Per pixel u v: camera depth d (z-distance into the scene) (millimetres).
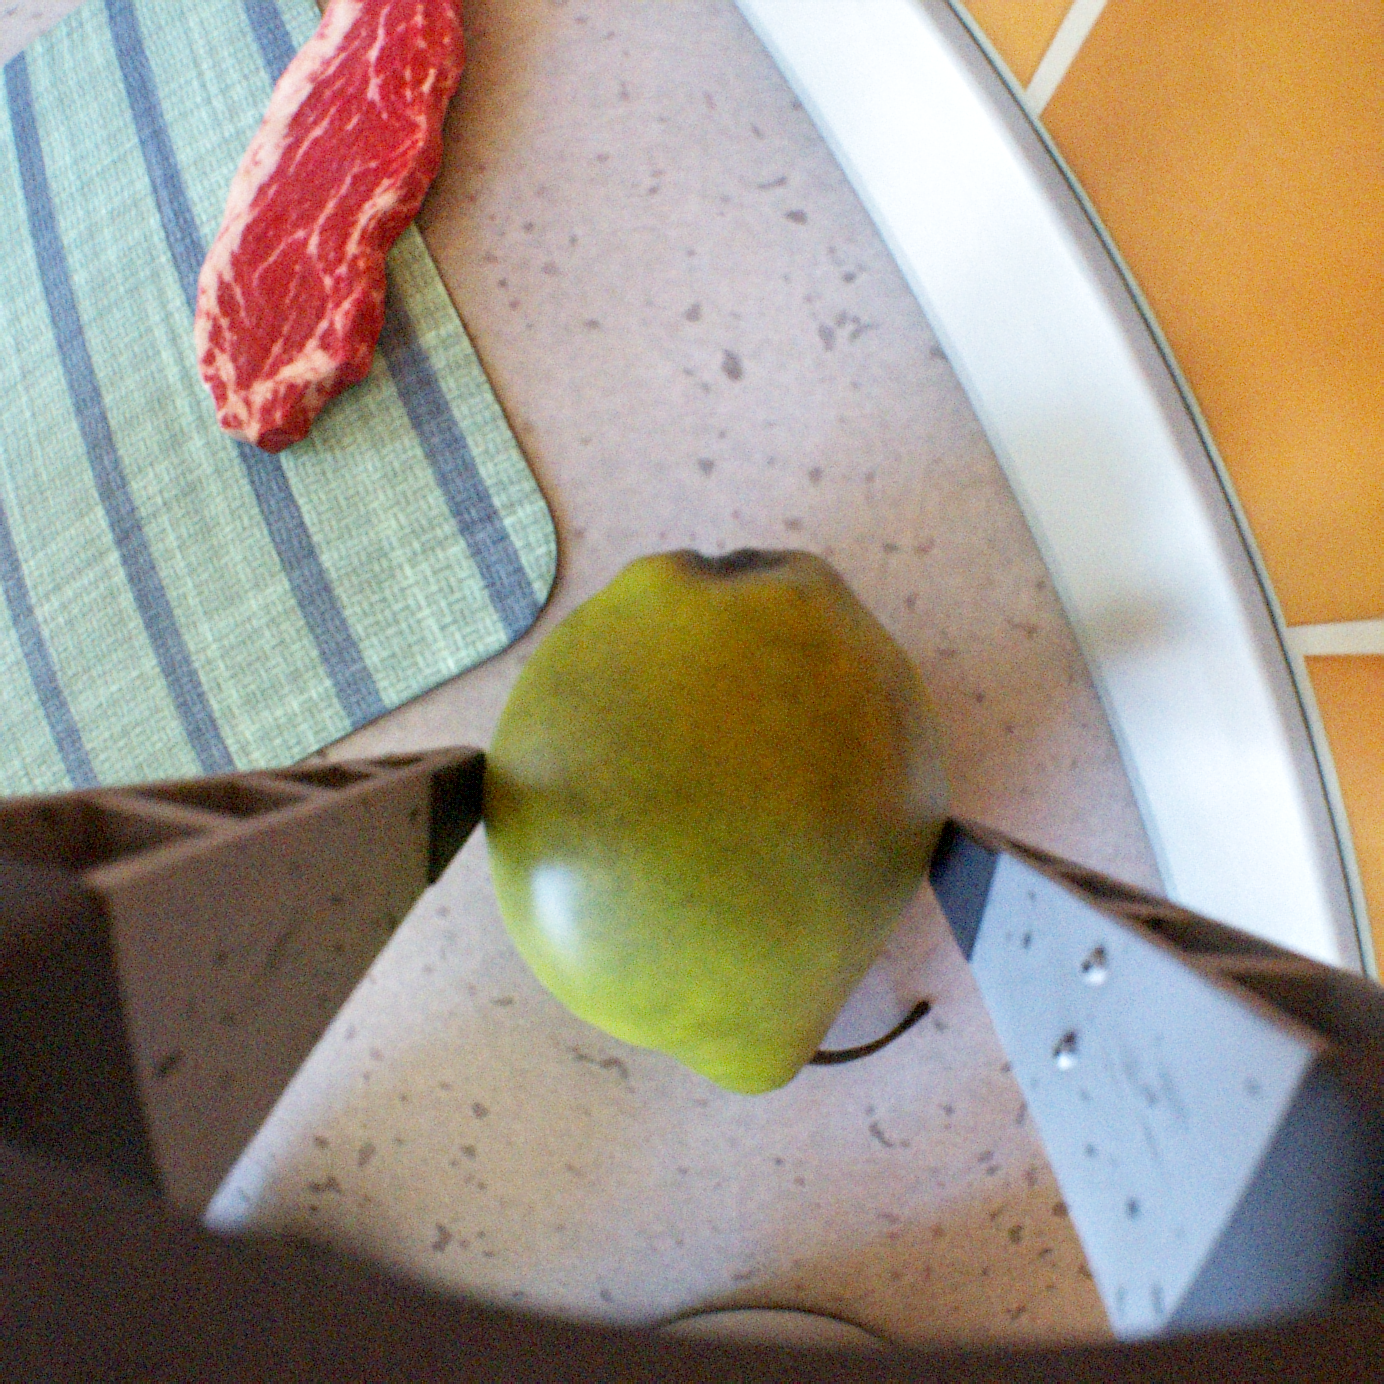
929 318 134
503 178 133
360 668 138
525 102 131
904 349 135
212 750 140
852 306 134
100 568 137
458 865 142
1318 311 73
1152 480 112
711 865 81
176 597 137
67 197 131
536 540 136
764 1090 117
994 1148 146
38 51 127
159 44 128
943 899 103
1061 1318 149
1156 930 66
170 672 139
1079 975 65
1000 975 82
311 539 136
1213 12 61
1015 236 111
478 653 138
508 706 95
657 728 81
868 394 135
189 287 133
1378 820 98
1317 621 98
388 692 138
